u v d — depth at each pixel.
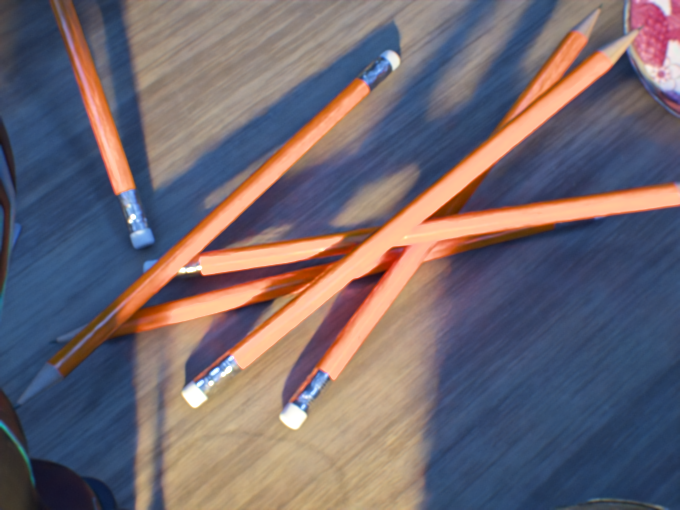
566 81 0.414
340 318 0.421
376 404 0.405
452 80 0.471
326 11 0.489
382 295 0.412
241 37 0.483
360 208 0.443
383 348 0.415
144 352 0.415
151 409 0.405
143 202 0.445
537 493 0.390
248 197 0.430
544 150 0.455
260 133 0.460
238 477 0.393
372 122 0.462
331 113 0.452
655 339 0.416
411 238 0.414
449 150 0.455
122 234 0.438
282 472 0.394
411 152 0.455
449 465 0.395
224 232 0.438
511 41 0.480
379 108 0.465
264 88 0.470
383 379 0.410
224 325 0.420
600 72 0.415
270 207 0.444
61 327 0.420
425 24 0.485
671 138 0.457
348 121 0.462
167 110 0.465
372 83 0.462
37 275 0.430
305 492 0.391
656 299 0.424
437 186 0.409
